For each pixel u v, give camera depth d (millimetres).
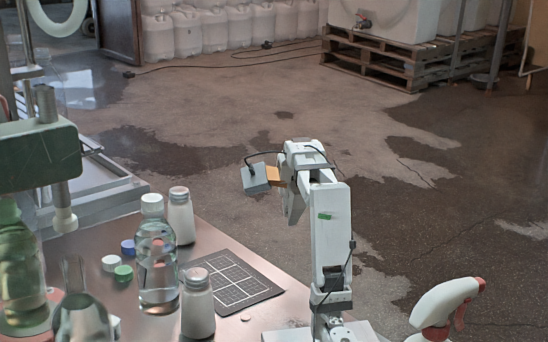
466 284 773
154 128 4285
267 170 1039
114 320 1006
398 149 4139
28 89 1204
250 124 4423
